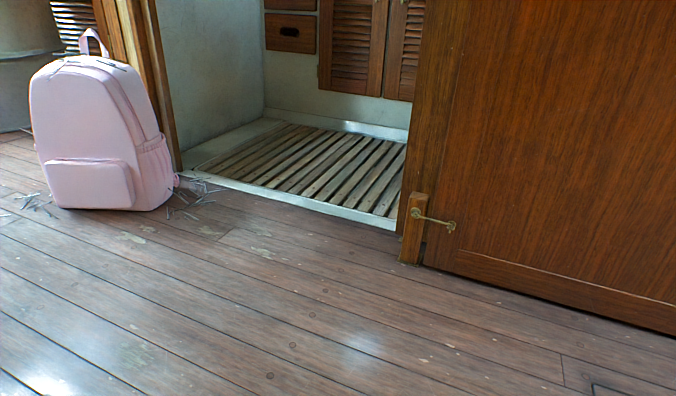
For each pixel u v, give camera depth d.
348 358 0.598
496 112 0.615
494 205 0.684
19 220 0.911
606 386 0.566
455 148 0.665
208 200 1.035
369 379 0.566
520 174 0.641
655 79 0.510
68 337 0.610
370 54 1.422
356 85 1.499
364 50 1.431
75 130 0.860
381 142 1.505
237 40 1.462
